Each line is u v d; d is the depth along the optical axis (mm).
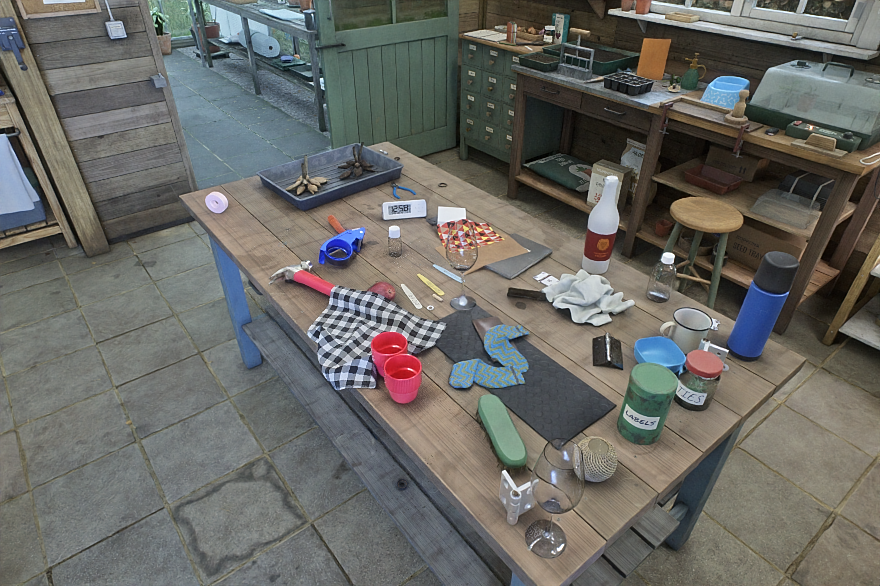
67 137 2896
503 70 3663
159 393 2312
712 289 2553
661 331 1324
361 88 3771
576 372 1282
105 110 2945
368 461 1754
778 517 1876
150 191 3278
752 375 1280
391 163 2162
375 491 1667
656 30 3167
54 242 3291
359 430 1855
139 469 2010
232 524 1839
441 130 4365
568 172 3541
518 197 3826
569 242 1759
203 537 1801
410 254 1693
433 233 1798
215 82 6025
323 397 1974
